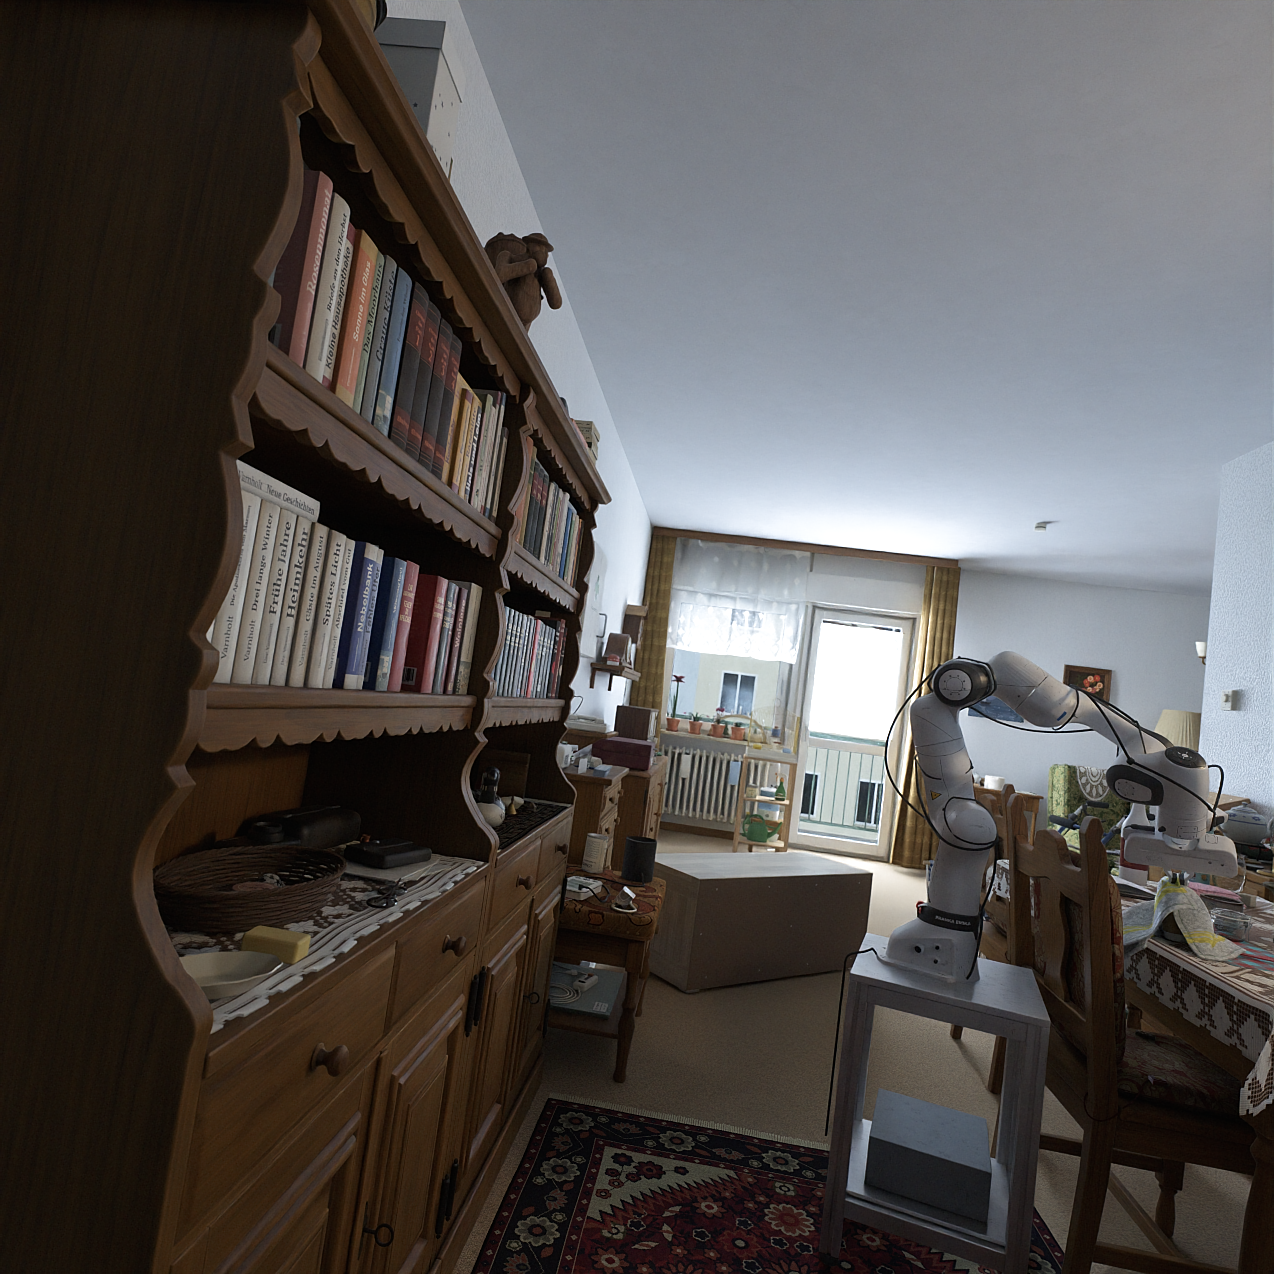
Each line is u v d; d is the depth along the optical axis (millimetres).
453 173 1907
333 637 968
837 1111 1748
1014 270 2556
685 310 3106
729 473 5186
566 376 3272
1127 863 2532
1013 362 3170
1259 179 2028
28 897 673
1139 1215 1760
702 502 6024
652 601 7063
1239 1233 2058
